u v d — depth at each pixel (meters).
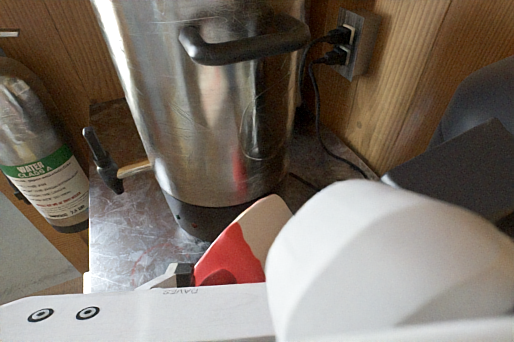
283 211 0.221
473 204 0.134
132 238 0.497
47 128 0.673
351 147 0.680
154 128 0.311
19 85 0.603
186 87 0.261
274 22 0.241
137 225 0.516
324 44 0.662
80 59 0.752
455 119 0.183
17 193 0.790
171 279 0.159
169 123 0.294
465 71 0.388
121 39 0.249
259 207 0.209
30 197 0.753
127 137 0.704
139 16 0.224
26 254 1.475
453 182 0.143
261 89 0.283
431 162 0.154
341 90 0.653
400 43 0.471
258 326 0.102
